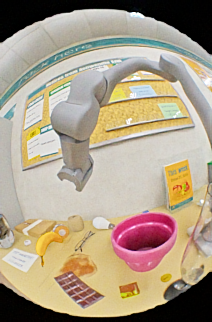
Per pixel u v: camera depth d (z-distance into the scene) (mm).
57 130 169
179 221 238
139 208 455
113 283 92
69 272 132
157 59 432
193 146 399
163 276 65
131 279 94
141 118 452
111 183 488
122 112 471
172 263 90
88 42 579
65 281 95
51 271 128
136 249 189
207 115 89
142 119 451
